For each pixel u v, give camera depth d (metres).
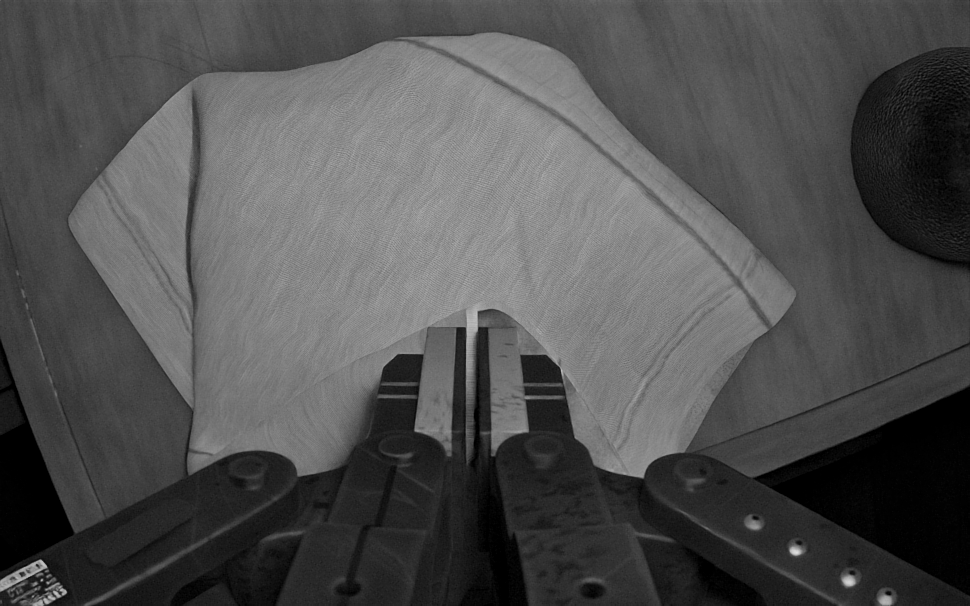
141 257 0.239
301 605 0.066
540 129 0.195
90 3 0.233
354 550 0.073
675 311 0.215
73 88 0.237
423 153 0.197
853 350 0.241
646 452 0.223
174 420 0.250
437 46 0.205
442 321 0.163
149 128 0.231
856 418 0.248
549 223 0.195
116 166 0.232
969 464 1.163
